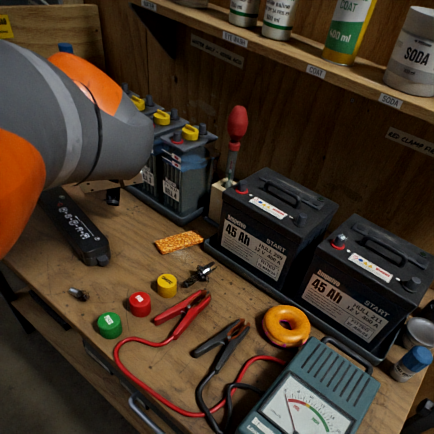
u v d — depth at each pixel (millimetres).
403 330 716
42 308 1365
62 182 363
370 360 661
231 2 667
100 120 361
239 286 757
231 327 654
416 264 618
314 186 907
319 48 673
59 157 302
